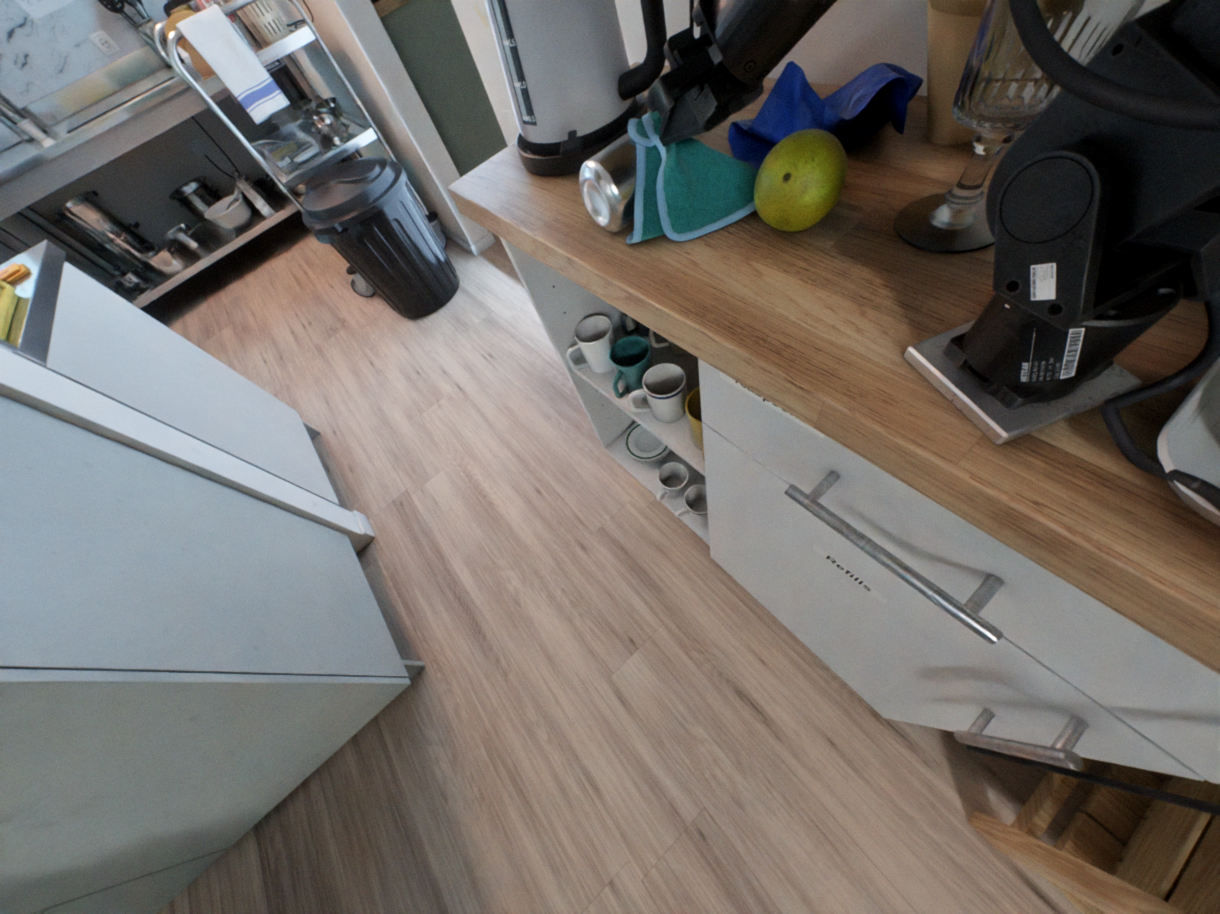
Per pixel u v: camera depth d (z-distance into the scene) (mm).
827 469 359
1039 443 225
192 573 746
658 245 394
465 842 935
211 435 1079
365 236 1646
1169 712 253
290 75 2756
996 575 287
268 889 982
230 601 770
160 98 2111
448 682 1121
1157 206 142
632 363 855
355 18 1446
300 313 2345
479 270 2121
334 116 1777
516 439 1494
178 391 1102
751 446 440
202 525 851
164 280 2539
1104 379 223
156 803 713
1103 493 206
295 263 2695
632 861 852
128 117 2084
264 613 816
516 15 404
